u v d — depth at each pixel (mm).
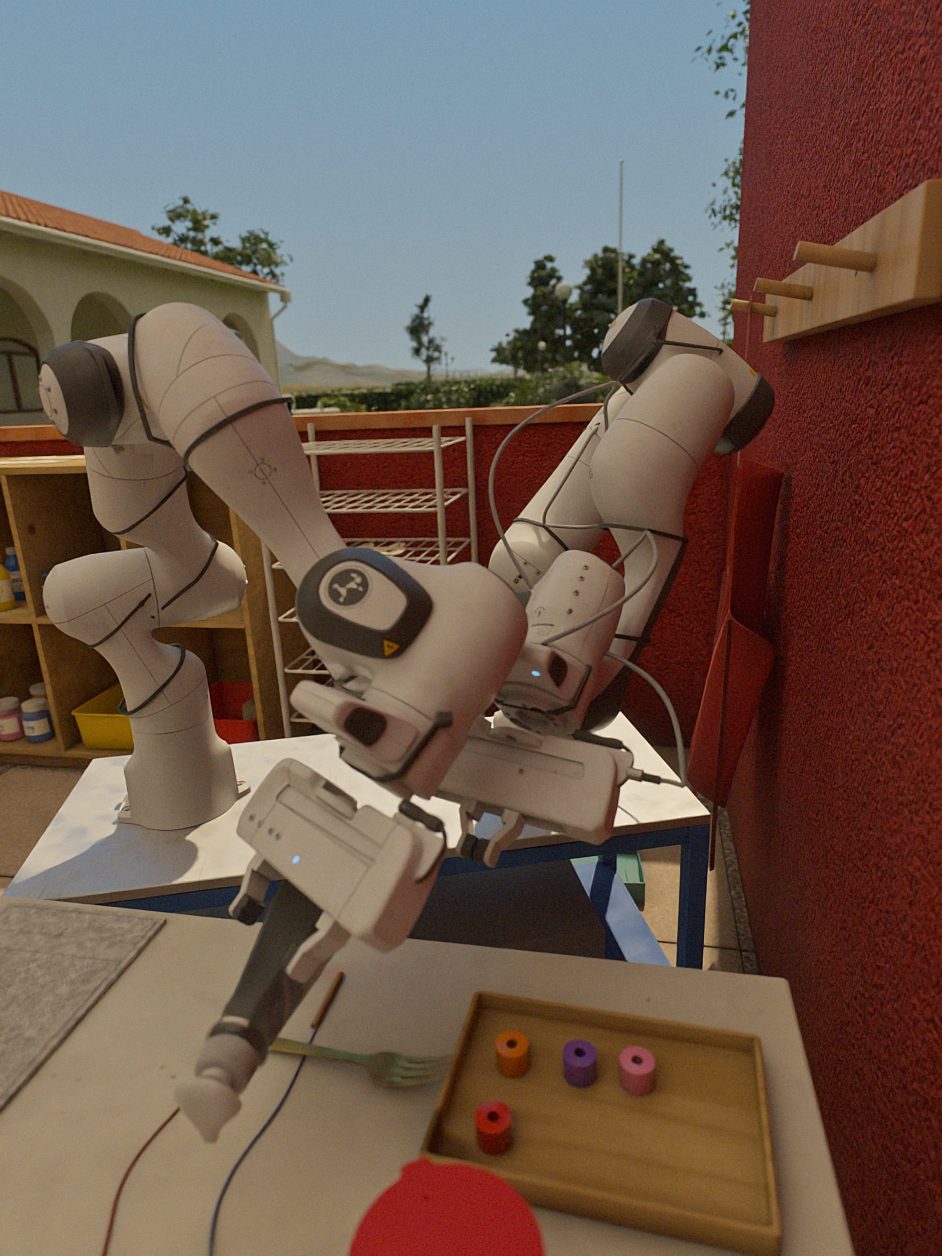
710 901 1640
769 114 1521
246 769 1267
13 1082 591
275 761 1290
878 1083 741
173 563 1002
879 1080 738
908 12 717
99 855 1045
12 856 1918
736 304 1192
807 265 967
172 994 678
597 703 822
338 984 680
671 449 801
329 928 515
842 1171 858
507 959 701
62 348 754
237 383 676
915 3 699
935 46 648
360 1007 654
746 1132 526
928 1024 620
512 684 700
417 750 560
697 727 1376
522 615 615
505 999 629
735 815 1814
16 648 2553
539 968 689
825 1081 939
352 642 589
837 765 913
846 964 858
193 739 1094
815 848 1015
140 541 963
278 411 694
